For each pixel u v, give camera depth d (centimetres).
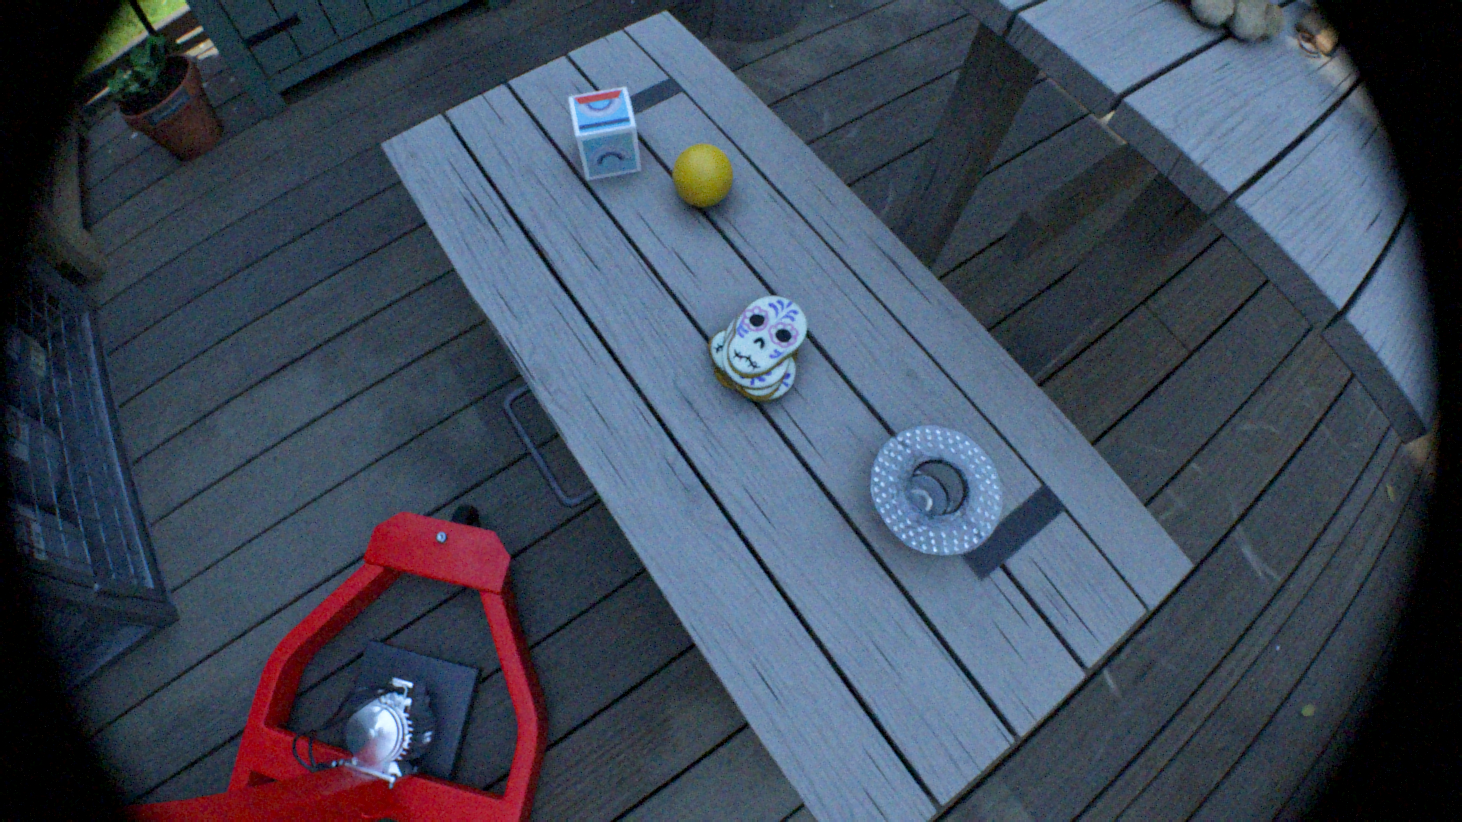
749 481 62.8
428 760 88.1
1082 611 58.4
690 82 83.6
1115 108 47.7
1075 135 142.5
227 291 122.1
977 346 69.1
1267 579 103.4
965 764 53.3
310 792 64.4
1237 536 106.5
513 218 79.1
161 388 113.6
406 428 111.6
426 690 91.9
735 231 74.3
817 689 55.6
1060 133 142.5
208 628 97.2
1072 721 94.9
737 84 83.6
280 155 136.3
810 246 73.7
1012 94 70.9
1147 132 44.8
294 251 125.9
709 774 91.8
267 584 100.4
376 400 113.6
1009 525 61.3
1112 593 59.1
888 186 134.5
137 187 133.4
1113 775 91.6
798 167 78.2
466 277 71.2
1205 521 107.5
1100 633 57.6
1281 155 47.6
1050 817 89.4
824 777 52.8
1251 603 101.8
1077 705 95.8
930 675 56.2
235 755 89.8
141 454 108.4
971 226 131.0
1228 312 124.8
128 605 86.6
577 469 109.4
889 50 151.7
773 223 74.8
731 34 149.5
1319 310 39.7
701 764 92.3
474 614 99.9
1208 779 90.9
